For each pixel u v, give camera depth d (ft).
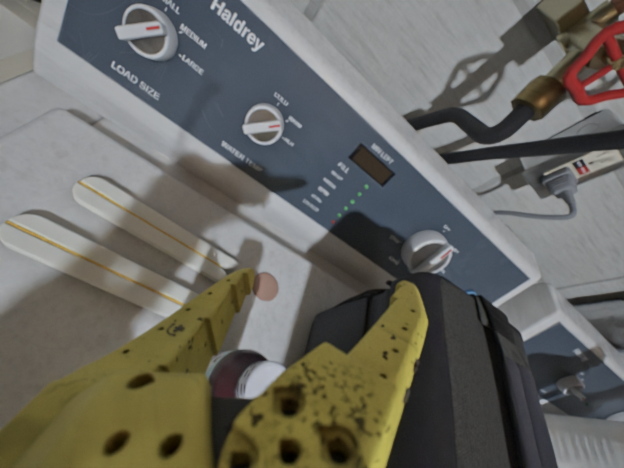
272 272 0.965
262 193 1.043
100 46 0.777
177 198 0.861
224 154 0.953
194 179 1.008
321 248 1.207
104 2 0.727
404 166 1.003
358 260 1.237
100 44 0.774
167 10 0.741
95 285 0.639
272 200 1.061
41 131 0.710
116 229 0.724
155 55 0.745
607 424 1.081
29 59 0.993
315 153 0.964
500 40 1.033
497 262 1.270
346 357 0.175
